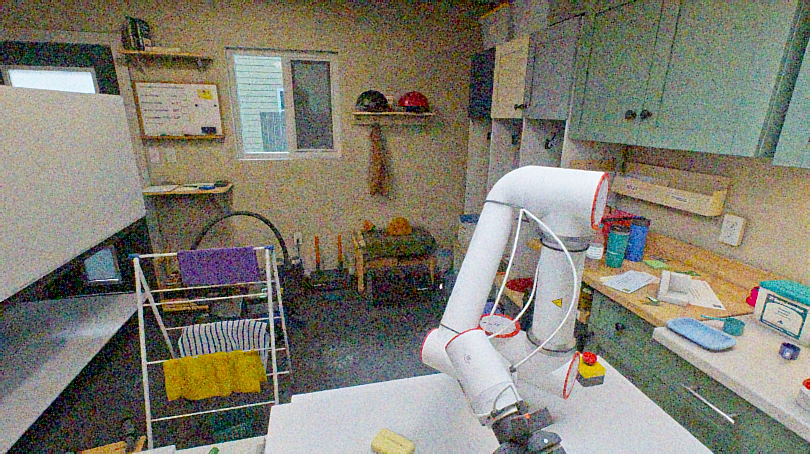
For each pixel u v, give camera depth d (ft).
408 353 8.304
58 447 5.885
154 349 8.330
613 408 3.299
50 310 8.382
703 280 5.051
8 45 8.663
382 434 2.889
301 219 11.431
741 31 3.668
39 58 8.862
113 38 9.036
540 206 2.538
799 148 3.396
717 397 3.385
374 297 10.117
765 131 3.555
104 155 7.216
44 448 5.865
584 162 6.453
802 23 3.284
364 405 3.297
